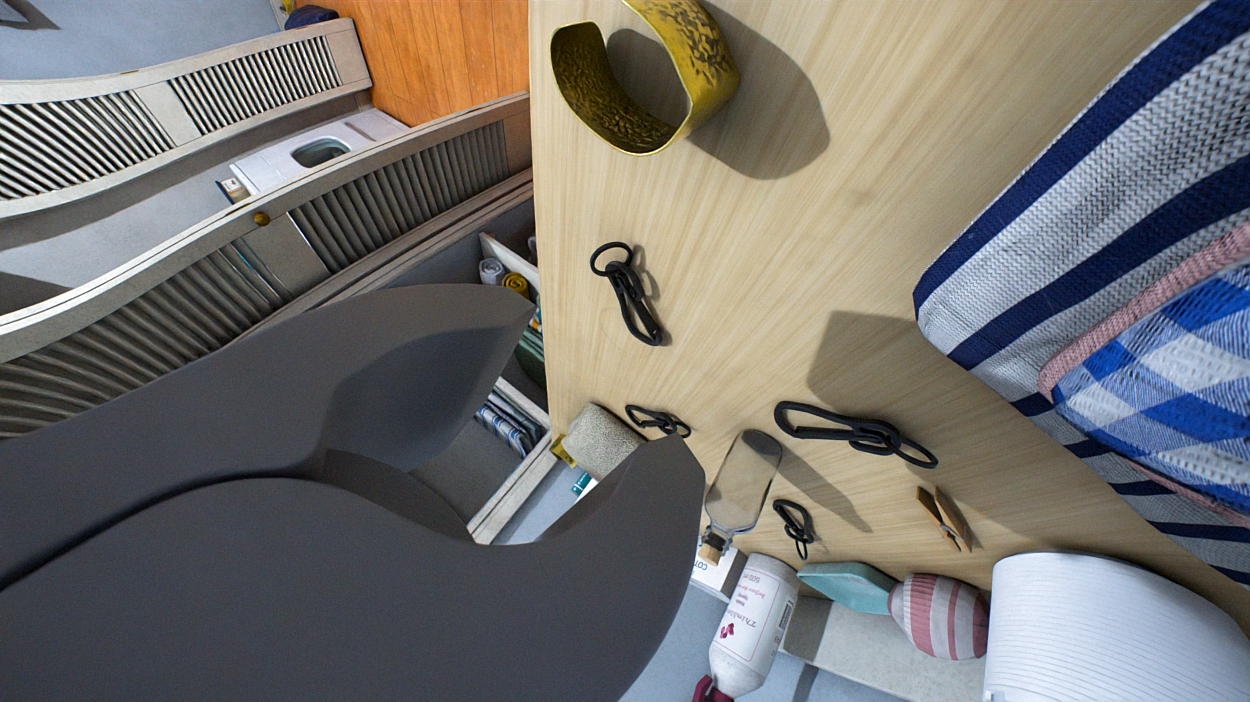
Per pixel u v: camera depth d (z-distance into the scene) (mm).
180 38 1497
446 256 1125
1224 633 113
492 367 110
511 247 1409
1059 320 71
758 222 155
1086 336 63
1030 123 82
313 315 57
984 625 205
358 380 56
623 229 207
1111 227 56
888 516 241
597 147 178
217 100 1260
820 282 156
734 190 152
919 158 105
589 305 287
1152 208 50
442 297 84
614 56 141
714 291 198
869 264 138
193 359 722
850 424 193
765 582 424
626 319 259
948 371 145
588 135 176
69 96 882
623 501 68
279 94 1477
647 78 140
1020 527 172
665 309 234
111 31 1287
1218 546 78
